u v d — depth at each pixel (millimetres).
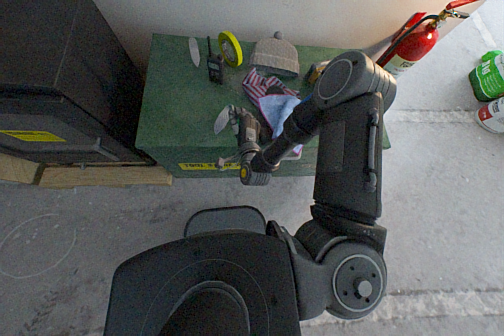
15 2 538
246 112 588
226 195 1199
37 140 723
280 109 735
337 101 267
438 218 1331
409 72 1757
